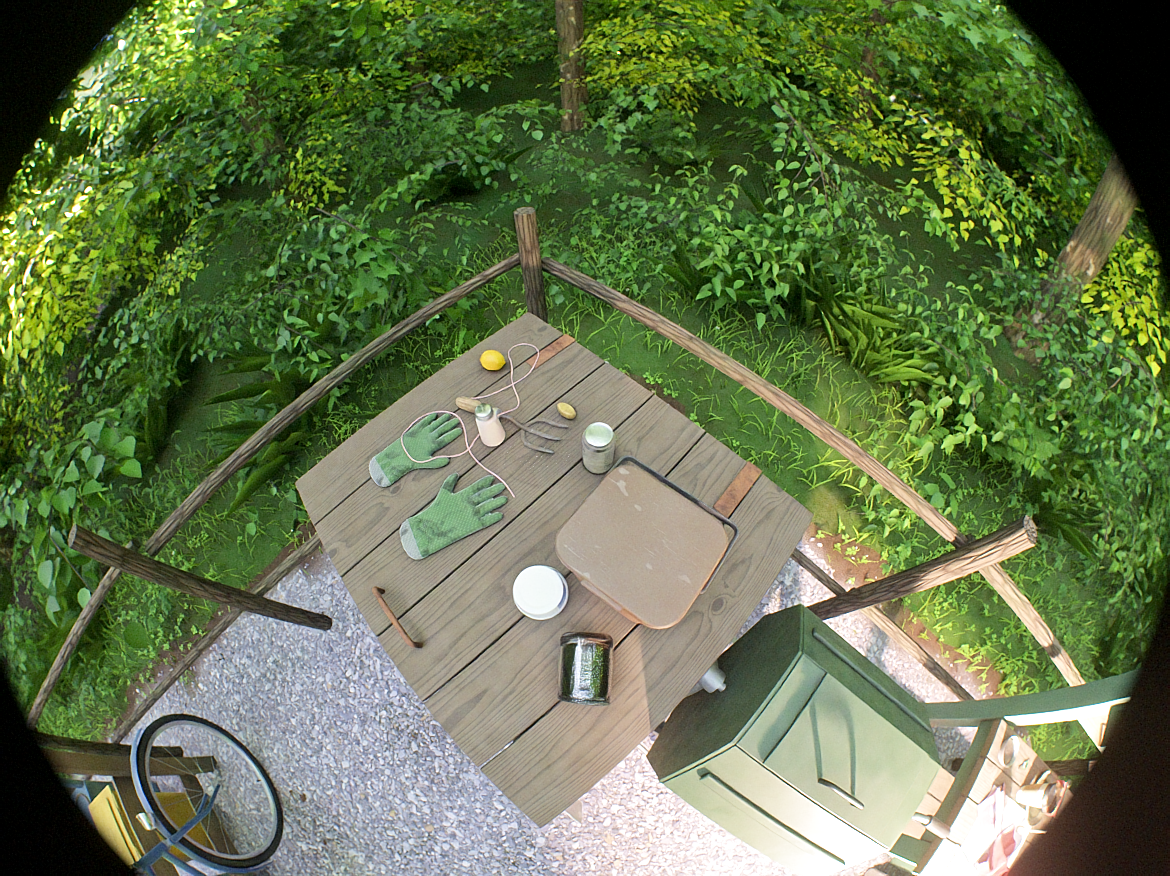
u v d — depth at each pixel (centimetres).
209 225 202.5
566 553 51.9
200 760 78.2
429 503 79.4
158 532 59.7
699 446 83.5
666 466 81.2
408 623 64.5
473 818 91.3
